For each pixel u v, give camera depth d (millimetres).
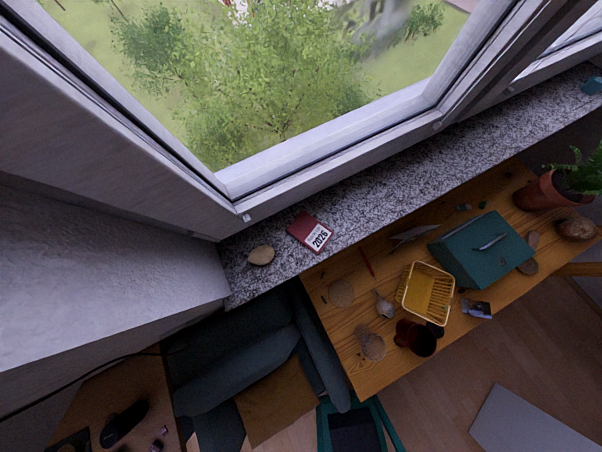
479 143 430
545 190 536
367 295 572
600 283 1042
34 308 105
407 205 388
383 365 509
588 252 1034
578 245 582
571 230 566
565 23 239
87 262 143
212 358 555
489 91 331
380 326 541
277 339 533
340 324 549
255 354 518
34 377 139
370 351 522
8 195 116
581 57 412
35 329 101
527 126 439
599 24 392
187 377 543
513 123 444
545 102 461
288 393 683
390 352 518
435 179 405
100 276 148
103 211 174
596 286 1064
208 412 618
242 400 689
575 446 653
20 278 105
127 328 148
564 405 979
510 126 442
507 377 1040
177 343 587
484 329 1128
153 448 589
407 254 606
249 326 579
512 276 564
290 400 674
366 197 400
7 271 101
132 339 229
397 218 380
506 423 850
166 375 676
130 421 568
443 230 626
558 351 1064
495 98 379
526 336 1101
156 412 634
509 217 627
